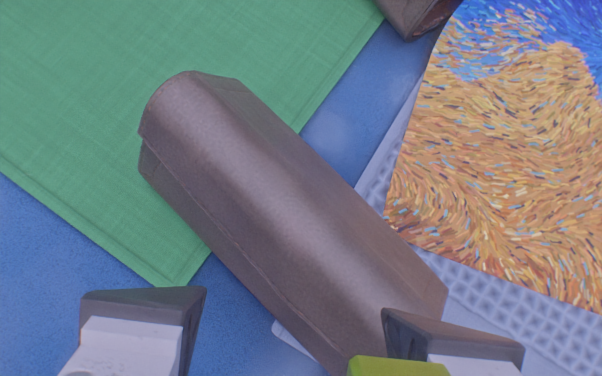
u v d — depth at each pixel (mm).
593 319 325
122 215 315
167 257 311
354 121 348
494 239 332
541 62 370
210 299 310
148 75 340
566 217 340
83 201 315
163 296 160
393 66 362
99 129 327
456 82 359
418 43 369
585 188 347
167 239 313
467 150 346
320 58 355
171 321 144
